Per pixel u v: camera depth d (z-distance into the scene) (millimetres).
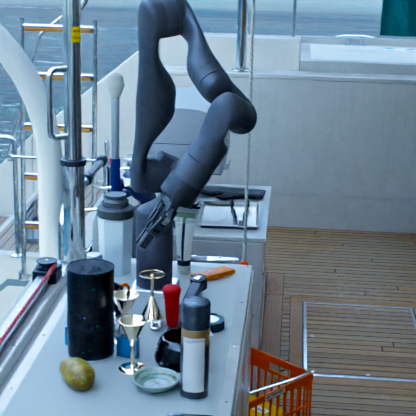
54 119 3486
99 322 2094
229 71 5716
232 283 2596
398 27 5598
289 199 5868
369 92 5653
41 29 4823
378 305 4759
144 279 2487
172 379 2026
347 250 5532
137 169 2392
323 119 5719
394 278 5122
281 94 5700
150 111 2291
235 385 2056
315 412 3718
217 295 2512
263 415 3315
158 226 2036
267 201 4169
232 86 2073
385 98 5655
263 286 4245
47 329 2285
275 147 5789
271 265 5263
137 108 2313
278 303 4751
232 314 2395
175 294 2203
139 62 2252
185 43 6567
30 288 2506
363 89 5651
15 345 2229
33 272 2592
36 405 1932
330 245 5608
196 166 2029
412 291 4950
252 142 5792
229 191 4223
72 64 2620
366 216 5856
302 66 5796
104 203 2587
